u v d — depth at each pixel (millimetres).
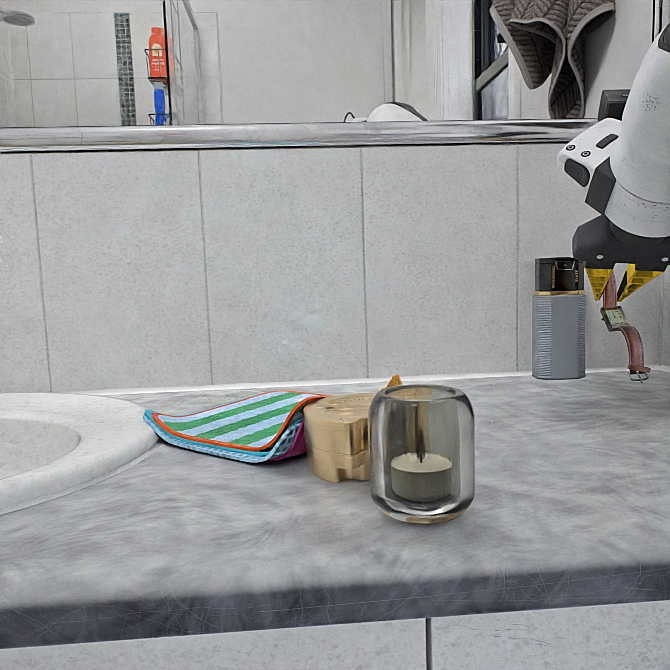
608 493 415
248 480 463
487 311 830
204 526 383
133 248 787
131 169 776
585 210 825
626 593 341
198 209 788
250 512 403
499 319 833
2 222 772
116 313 794
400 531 367
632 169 507
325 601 328
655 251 607
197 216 788
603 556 340
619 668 373
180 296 798
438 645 363
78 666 348
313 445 461
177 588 323
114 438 530
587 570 337
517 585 335
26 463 626
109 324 795
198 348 807
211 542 361
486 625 364
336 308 815
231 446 522
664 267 636
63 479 448
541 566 336
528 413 635
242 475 474
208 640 352
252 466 495
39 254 780
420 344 828
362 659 360
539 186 817
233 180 787
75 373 799
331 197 798
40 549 359
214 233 792
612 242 605
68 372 798
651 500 401
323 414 463
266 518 392
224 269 798
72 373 798
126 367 803
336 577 329
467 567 334
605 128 583
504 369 841
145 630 322
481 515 386
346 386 803
